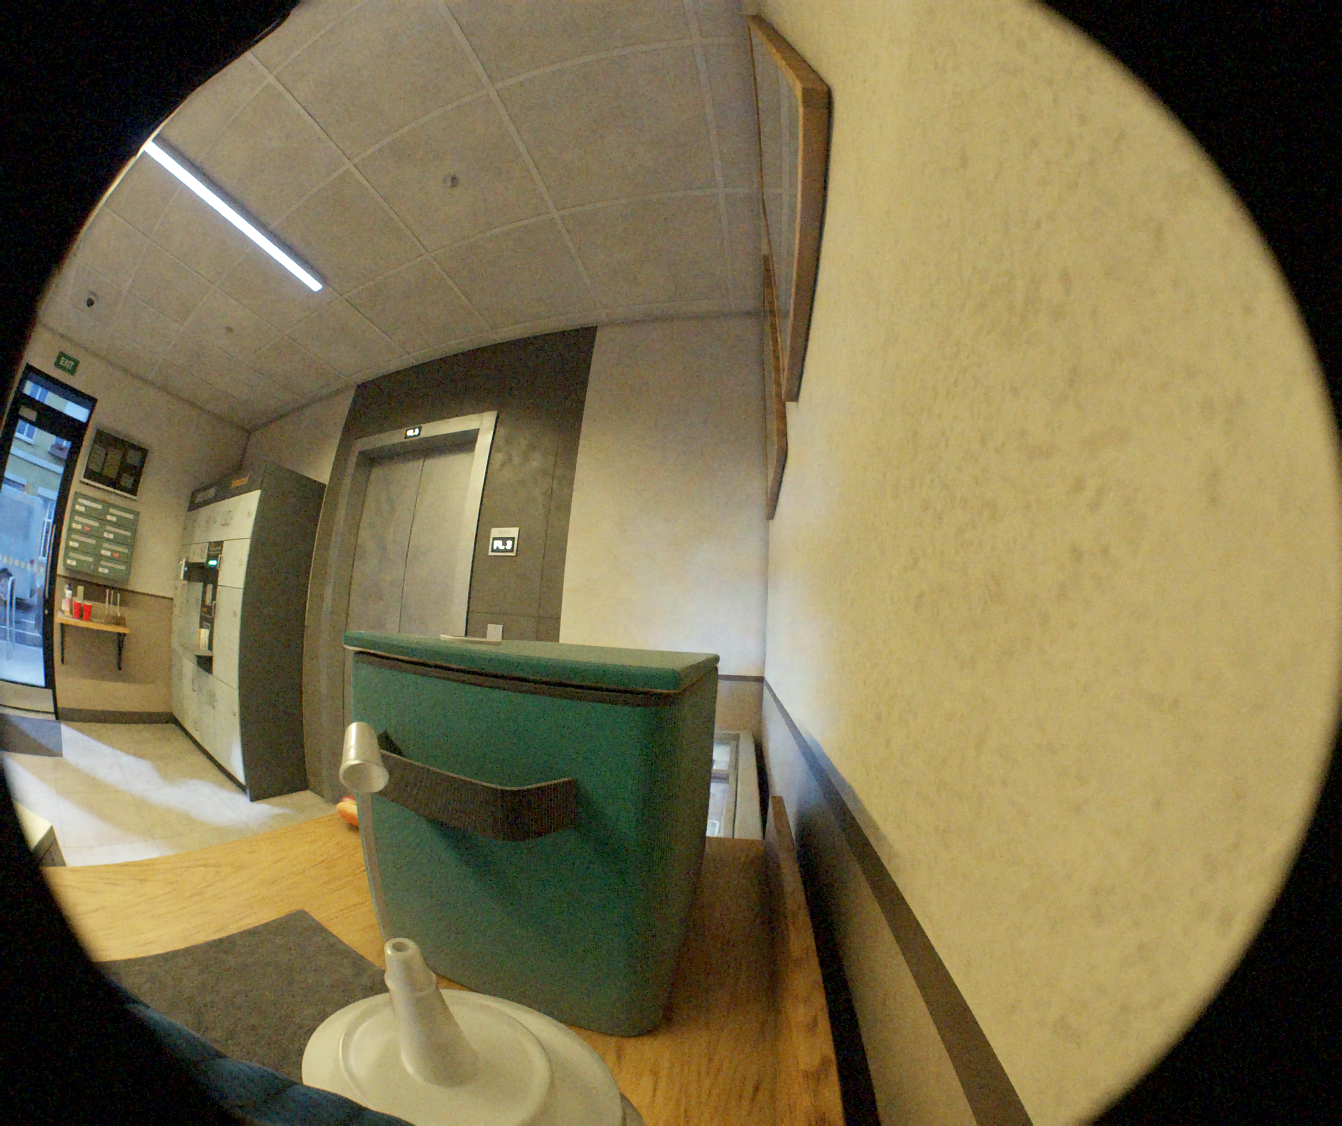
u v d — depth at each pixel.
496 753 0.185
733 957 0.236
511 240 1.270
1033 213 0.052
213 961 0.067
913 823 0.145
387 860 0.187
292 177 0.605
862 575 0.274
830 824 0.289
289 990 0.092
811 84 0.151
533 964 0.164
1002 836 0.081
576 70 0.562
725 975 0.214
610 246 1.344
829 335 0.343
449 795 0.153
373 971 0.149
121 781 0.671
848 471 0.313
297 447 2.222
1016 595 0.096
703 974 0.216
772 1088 0.104
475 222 1.145
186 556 1.728
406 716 0.196
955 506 0.136
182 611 1.707
